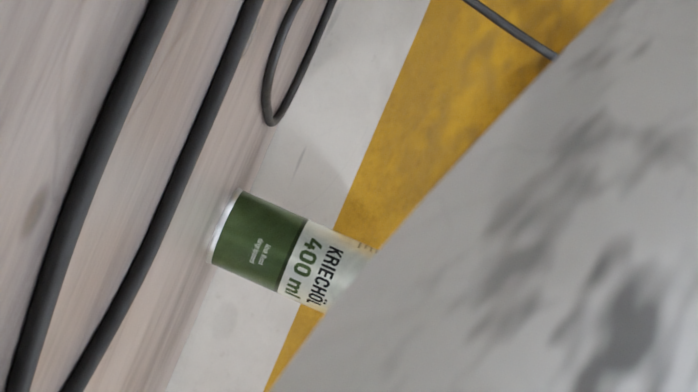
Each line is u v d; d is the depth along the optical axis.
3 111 0.343
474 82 1.042
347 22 1.046
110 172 0.505
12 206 0.389
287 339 1.051
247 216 0.924
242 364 1.053
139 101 0.503
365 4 1.045
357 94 1.046
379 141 1.046
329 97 1.047
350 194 1.048
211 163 0.766
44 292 0.457
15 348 0.469
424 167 1.044
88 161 0.446
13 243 0.408
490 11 0.856
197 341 1.055
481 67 1.041
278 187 1.050
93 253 0.538
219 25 0.602
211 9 0.567
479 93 1.042
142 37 0.446
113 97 0.445
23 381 0.472
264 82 0.833
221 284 1.053
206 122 0.643
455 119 1.043
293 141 1.049
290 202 1.050
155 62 0.502
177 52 0.535
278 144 1.050
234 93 0.739
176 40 0.523
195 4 0.529
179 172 0.642
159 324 0.839
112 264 0.590
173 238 0.742
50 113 0.388
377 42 1.045
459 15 1.042
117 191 0.534
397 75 1.045
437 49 1.043
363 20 1.045
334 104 1.047
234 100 0.750
